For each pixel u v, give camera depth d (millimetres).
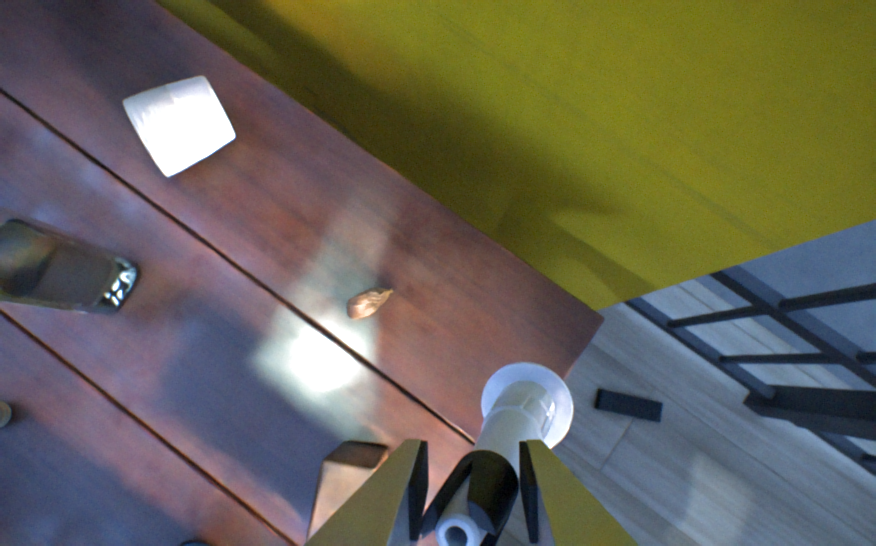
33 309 483
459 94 576
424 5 472
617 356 1220
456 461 461
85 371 475
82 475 463
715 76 335
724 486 1180
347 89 791
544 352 472
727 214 454
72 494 461
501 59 468
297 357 474
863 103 287
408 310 478
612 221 607
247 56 983
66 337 479
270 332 477
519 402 208
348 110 876
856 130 304
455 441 463
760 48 298
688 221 503
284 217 491
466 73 528
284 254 486
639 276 698
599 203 589
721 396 1205
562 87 447
